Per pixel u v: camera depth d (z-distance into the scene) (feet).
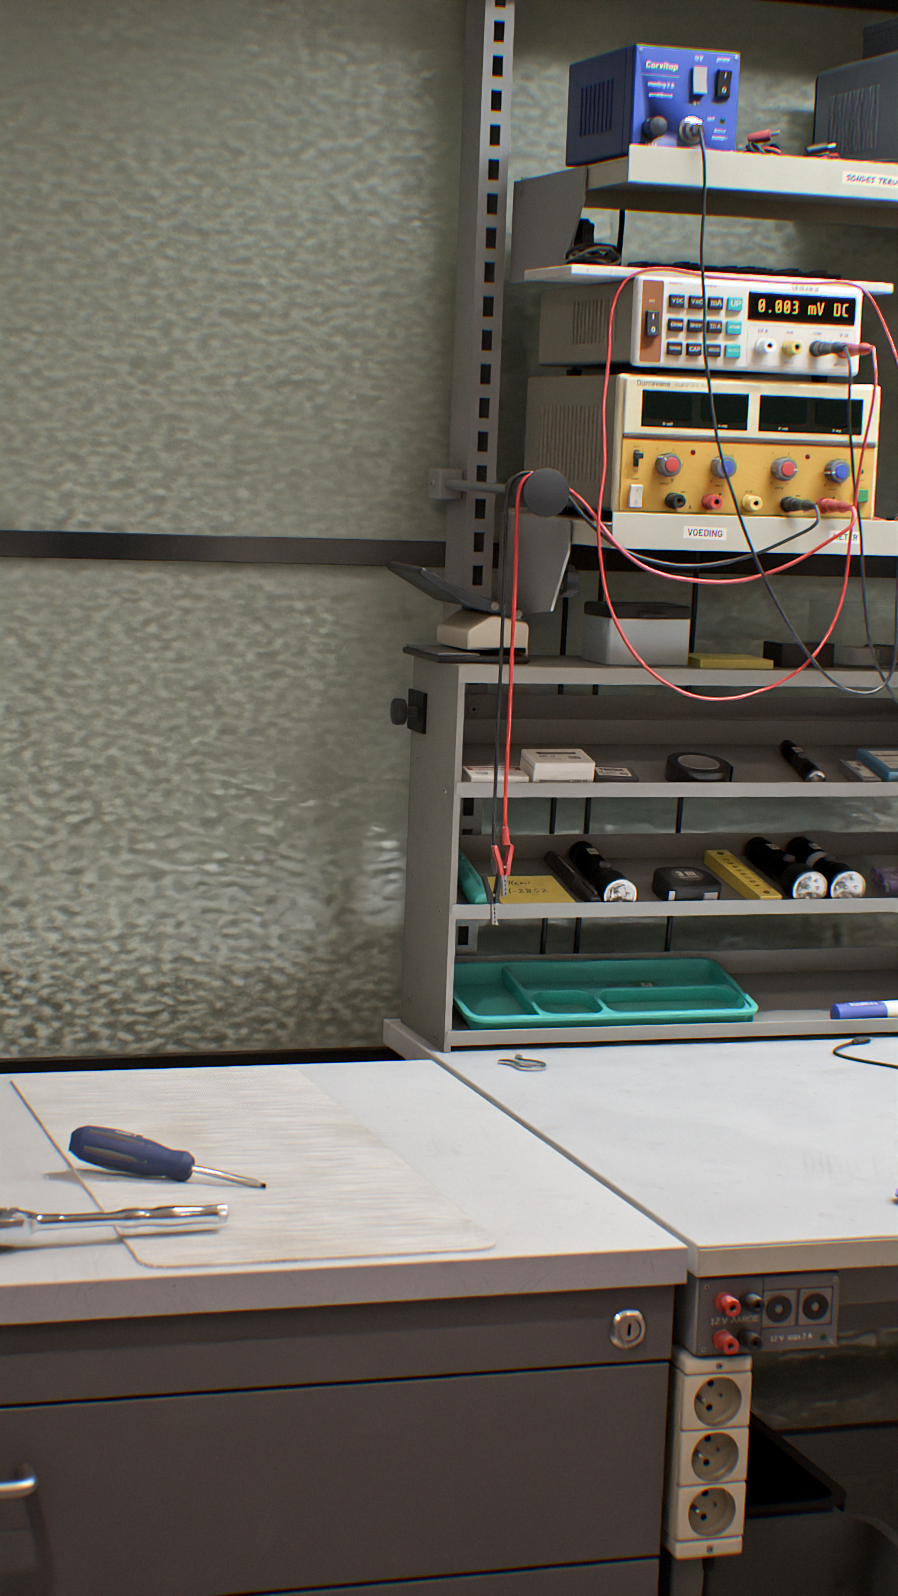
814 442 8.470
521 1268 6.672
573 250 8.382
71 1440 6.422
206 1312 6.482
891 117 8.841
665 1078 8.600
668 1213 7.083
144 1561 6.515
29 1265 6.438
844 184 8.339
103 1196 7.006
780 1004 9.402
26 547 8.931
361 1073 8.510
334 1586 6.689
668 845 9.466
